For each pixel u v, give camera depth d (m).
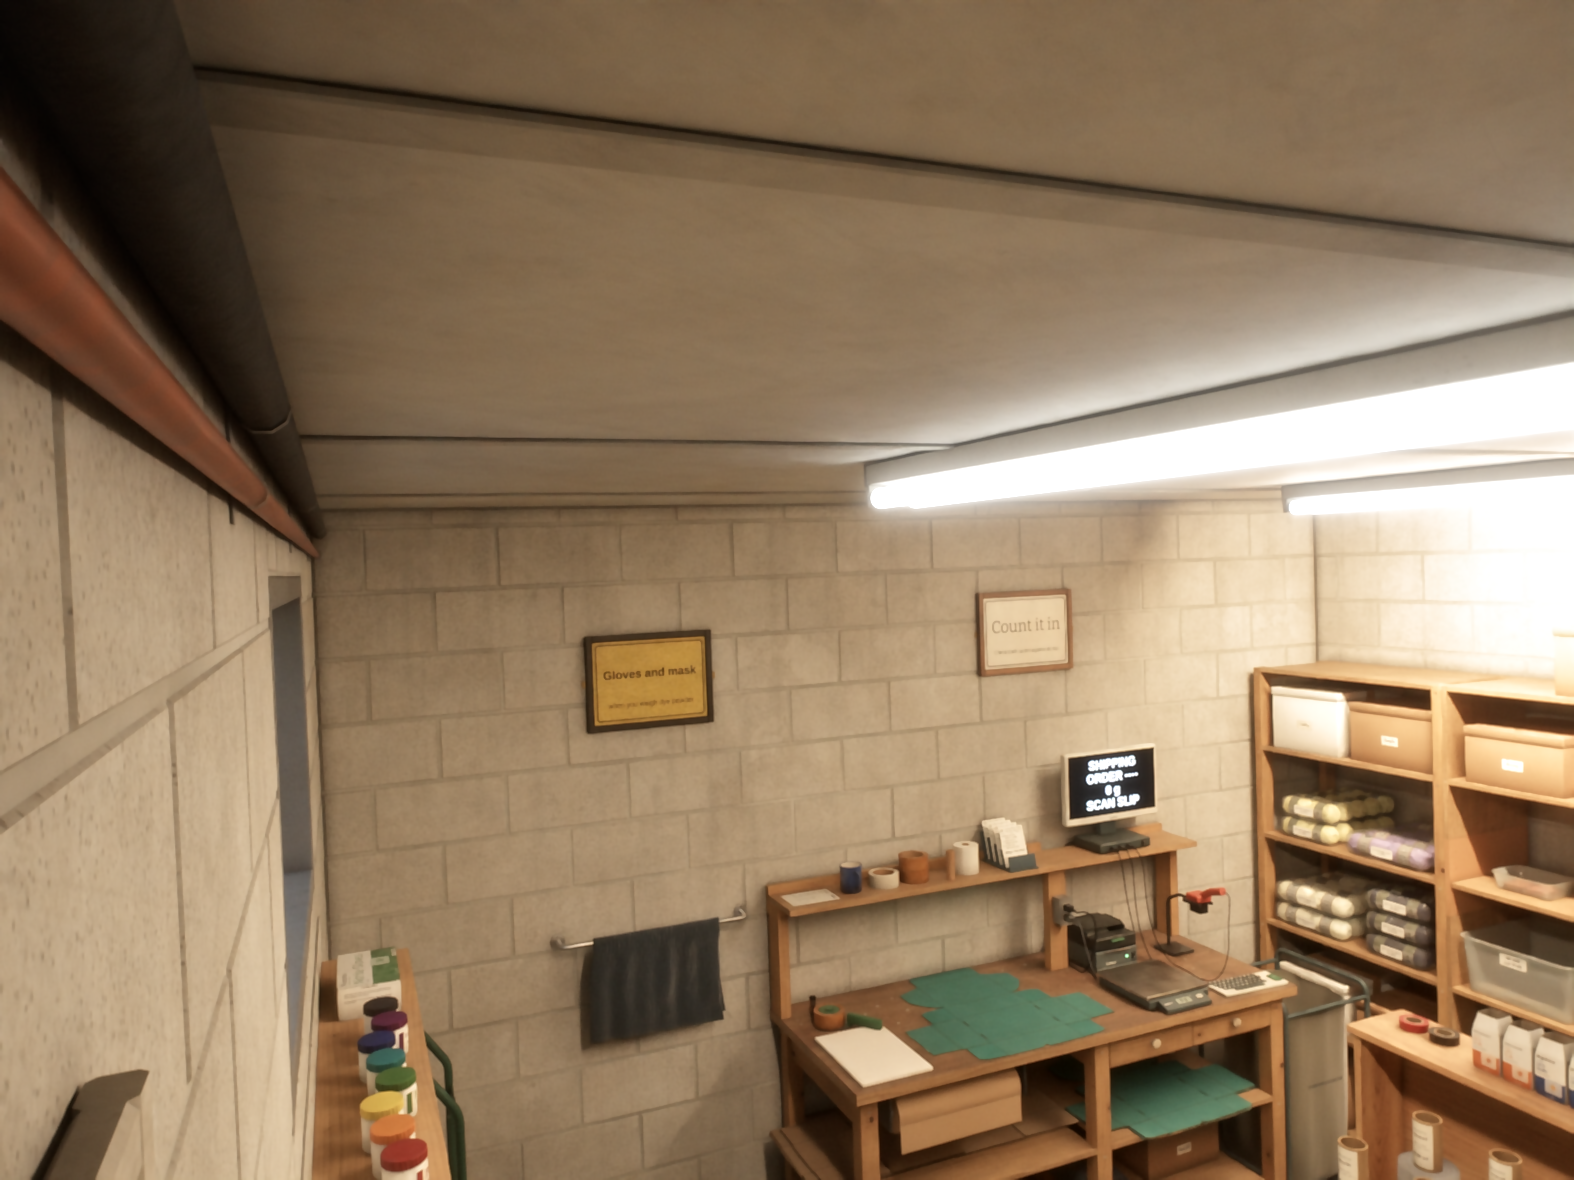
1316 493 3.605
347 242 0.667
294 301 0.805
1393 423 1.154
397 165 0.544
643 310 0.870
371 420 1.435
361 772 3.308
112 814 0.380
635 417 1.492
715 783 3.757
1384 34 0.440
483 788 3.450
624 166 0.535
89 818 0.346
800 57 0.442
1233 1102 3.849
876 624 4.000
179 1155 0.488
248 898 0.873
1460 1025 3.892
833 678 3.932
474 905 3.442
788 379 1.223
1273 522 4.768
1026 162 0.570
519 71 0.446
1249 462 1.454
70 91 0.257
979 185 0.580
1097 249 0.739
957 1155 3.566
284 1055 1.190
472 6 0.394
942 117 0.508
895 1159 3.542
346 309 0.834
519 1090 3.502
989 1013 3.728
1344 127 0.537
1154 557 4.507
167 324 0.556
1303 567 4.840
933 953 4.105
